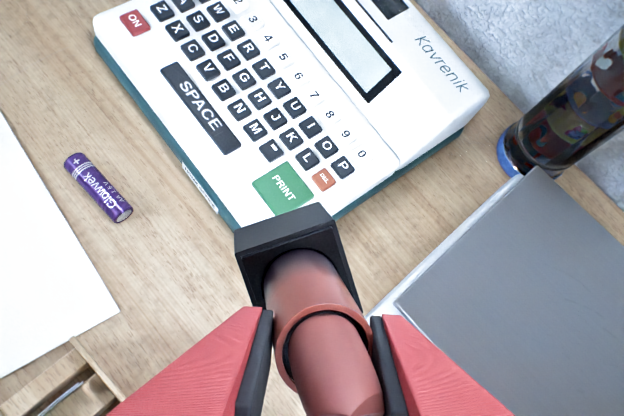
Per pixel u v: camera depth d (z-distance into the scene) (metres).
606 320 0.375
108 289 0.359
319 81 0.399
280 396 0.356
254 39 0.400
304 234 0.127
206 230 0.385
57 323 0.343
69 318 0.345
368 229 0.409
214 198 0.374
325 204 0.365
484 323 0.358
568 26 0.426
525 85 0.482
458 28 0.501
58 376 0.318
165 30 0.388
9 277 0.347
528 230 0.389
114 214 0.363
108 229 0.372
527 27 0.451
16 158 0.374
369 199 0.418
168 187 0.391
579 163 0.486
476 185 0.441
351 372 0.078
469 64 0.483
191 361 0.075
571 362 0.360
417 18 0.402
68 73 0.407
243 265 0.126
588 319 0.373
